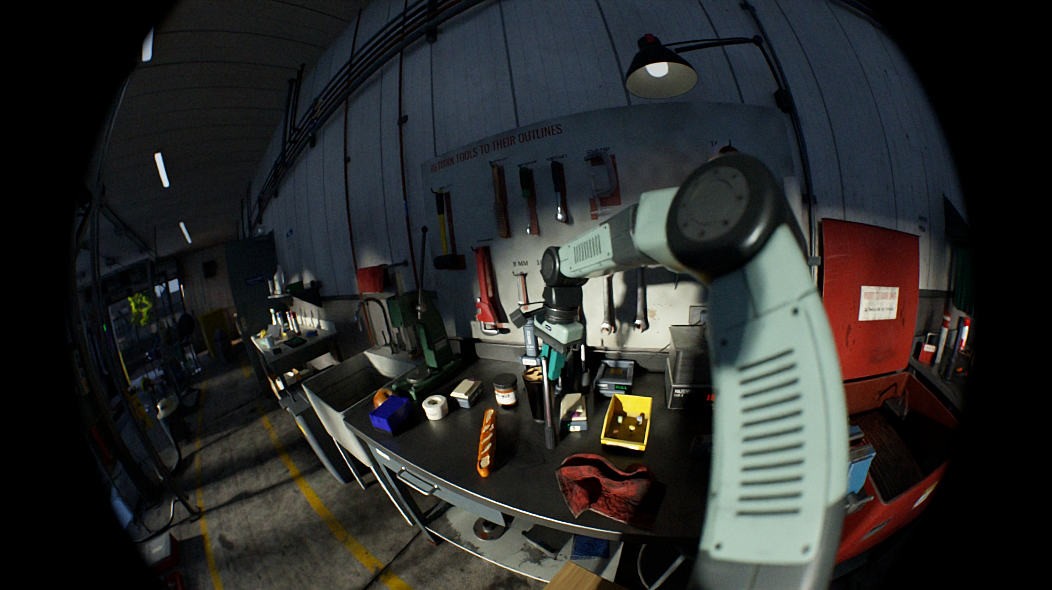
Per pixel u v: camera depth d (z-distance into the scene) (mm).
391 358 1319
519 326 453
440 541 942
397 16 776
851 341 377
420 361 1256
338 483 1250
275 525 724
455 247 1032
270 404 2114
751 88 423
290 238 2003
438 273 1108
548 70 703
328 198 1467
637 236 229
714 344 118
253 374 2913
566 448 565
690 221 150
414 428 683
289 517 835
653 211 215
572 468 466
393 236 1228
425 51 859
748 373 90
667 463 447
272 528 690
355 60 1063
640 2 454
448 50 816
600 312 849
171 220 1738
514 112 806
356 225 1362
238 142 1641
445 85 878
